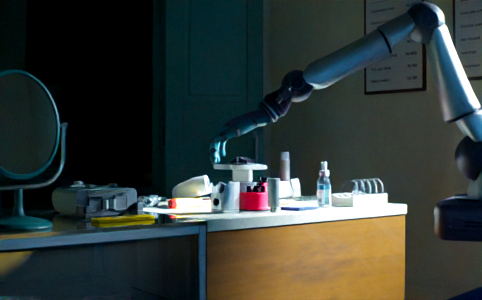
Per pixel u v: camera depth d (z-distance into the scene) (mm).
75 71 9897
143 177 4123
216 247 1565
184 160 3626
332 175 3669
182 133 3623
